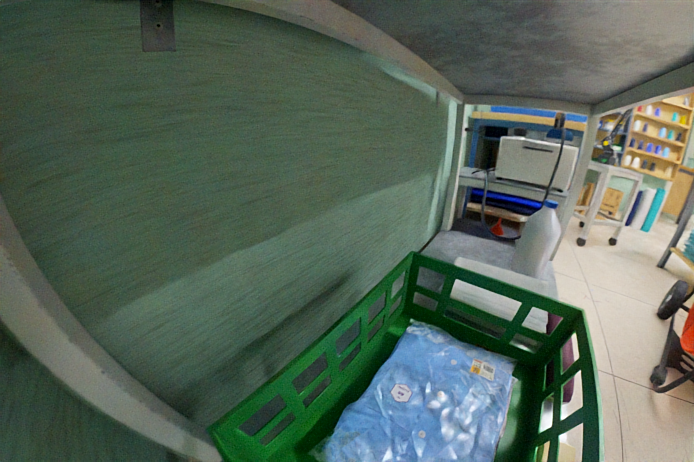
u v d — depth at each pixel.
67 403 0.104
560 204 0.691
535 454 0.189
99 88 0.103
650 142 1.019
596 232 1.282
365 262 0.559
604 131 1.310
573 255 1.012
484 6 0.167
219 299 0.264
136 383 0.153
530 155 0.718
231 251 0.262
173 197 0.188
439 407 0.274
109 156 0.129
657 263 0.813
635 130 1.056
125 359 0.171
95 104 0.106
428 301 0.582
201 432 0.222
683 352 0.293
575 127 0.729
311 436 0.288
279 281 0.344
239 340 0.306
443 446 0.224
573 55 0.212
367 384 0.375
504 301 0.476
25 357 0.080
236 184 0.242
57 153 0.093
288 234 0.332
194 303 0.235
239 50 0.184
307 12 0.171
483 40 0.256
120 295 0.163
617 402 0.314
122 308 0.166
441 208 1.040
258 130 0.240
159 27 0.114
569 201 0.596
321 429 0.299
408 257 0.437
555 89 0.410
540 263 0.573
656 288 0.633
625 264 0.864
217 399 0.292
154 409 0.153
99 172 0.126
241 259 0.277
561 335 0.295
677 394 0.226
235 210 0.251
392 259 0.701
